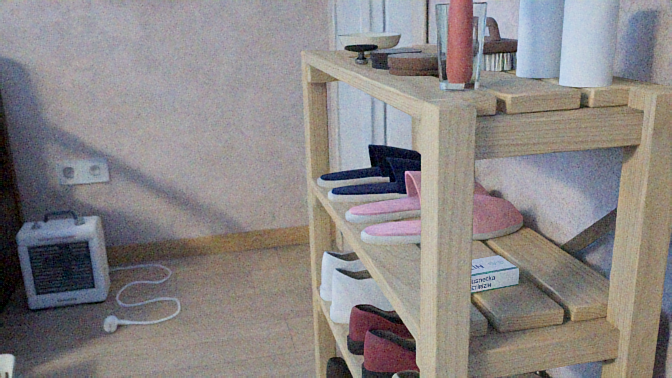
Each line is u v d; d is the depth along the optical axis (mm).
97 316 1941
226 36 2196
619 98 654
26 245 1919
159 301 2024
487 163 1129
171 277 2197
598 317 726
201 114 2251
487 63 808
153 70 2175
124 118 2197
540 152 619
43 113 2136
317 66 1078
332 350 1375
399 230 917
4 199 2028
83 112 2163
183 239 2350
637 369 707
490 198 938
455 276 622
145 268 2279
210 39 2188
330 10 2149
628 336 692
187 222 2348
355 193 1098
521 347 678
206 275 2204
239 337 1793
